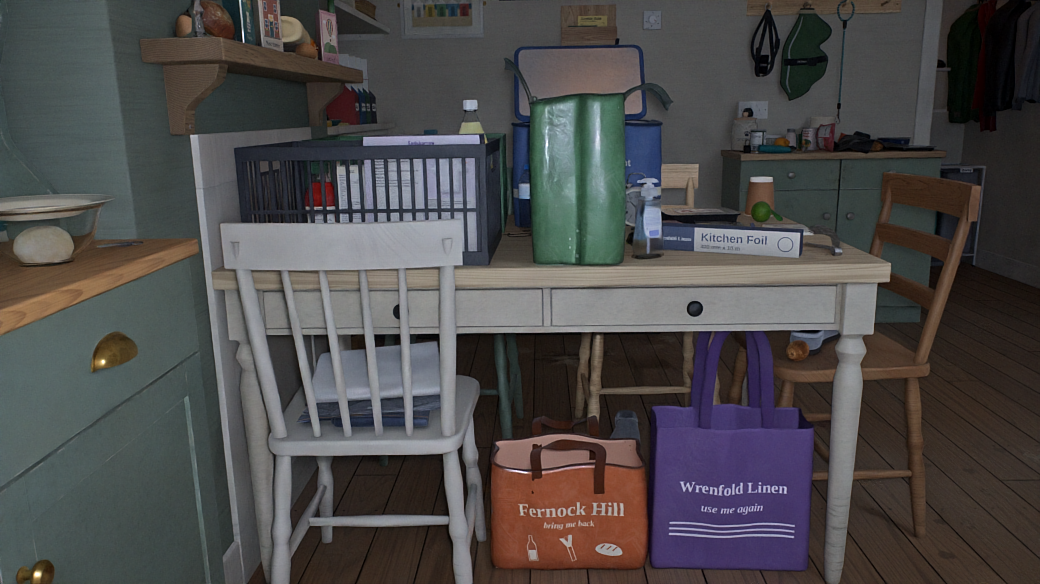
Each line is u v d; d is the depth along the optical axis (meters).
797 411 1.858
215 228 1.652
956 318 3.935
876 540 1.939
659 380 3.113
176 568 1.287
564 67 2.370
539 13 3.917
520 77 1.627
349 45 3.977
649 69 3.962
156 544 1.222
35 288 0.955
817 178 3.672
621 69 2.365
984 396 2.880
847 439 1.675
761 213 2.132
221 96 1.730
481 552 1.918
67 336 0.986
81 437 1.014
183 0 1.550
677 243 1.746
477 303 1.646
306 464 2.293
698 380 1.854
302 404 1.684
